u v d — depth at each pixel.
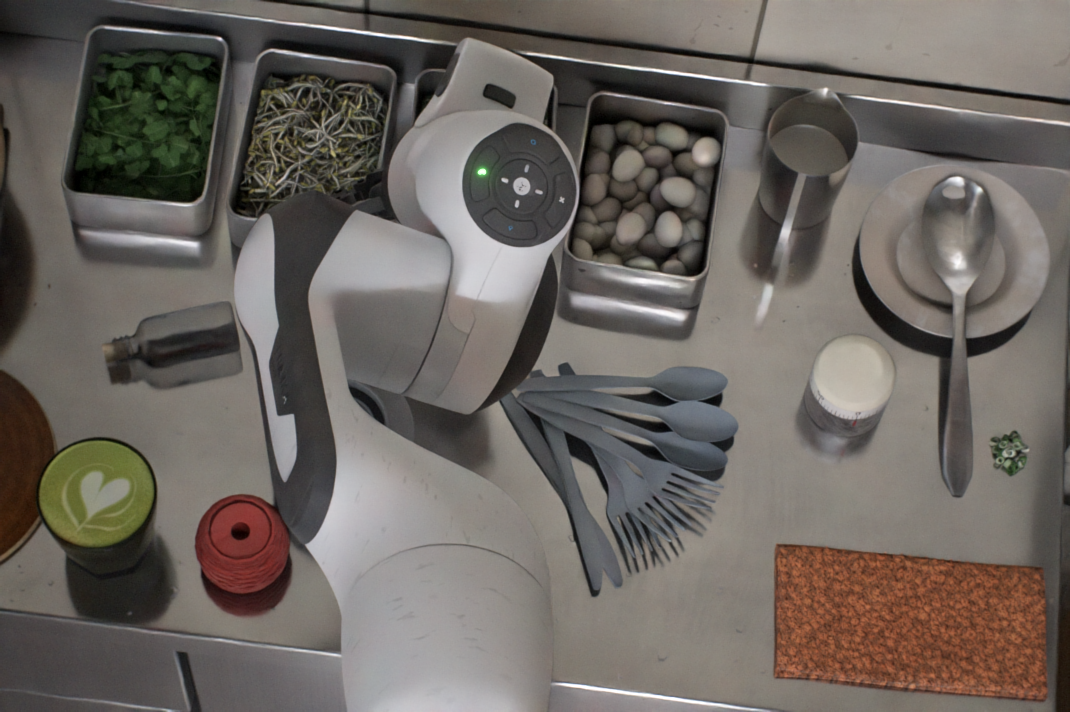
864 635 1.877
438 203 1.500
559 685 1.863
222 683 1.989
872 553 1.910
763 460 1.942
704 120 2.017
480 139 1.474
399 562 1.304
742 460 1.941
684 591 1.896
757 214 2.029
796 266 2.012
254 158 2.024
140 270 1.982
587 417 1.925
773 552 1.912
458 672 1.248
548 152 1.481
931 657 1.872
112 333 1.959
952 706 1.869
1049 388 1.979
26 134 2.026
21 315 1.961
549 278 1.531
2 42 2.060
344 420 1.380
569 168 1.487
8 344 1.951
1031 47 1.954
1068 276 2.021
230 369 1.951
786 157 1.990
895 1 1.920
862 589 1.893
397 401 1.875
